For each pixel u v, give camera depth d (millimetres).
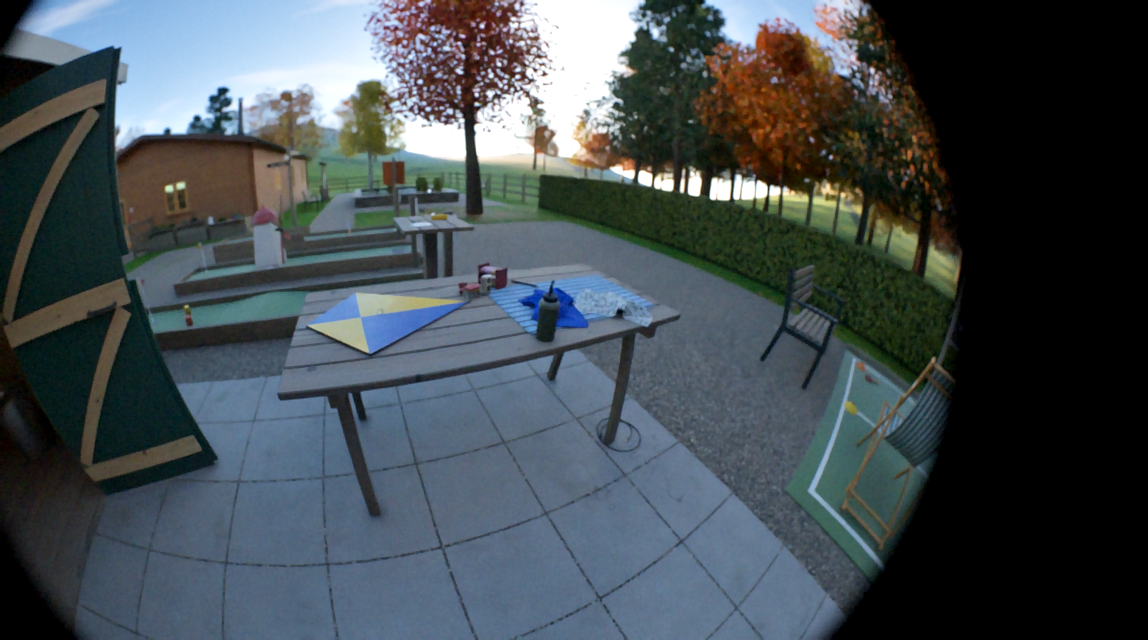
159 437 929
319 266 3834
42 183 368
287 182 12296
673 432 1373
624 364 1260
